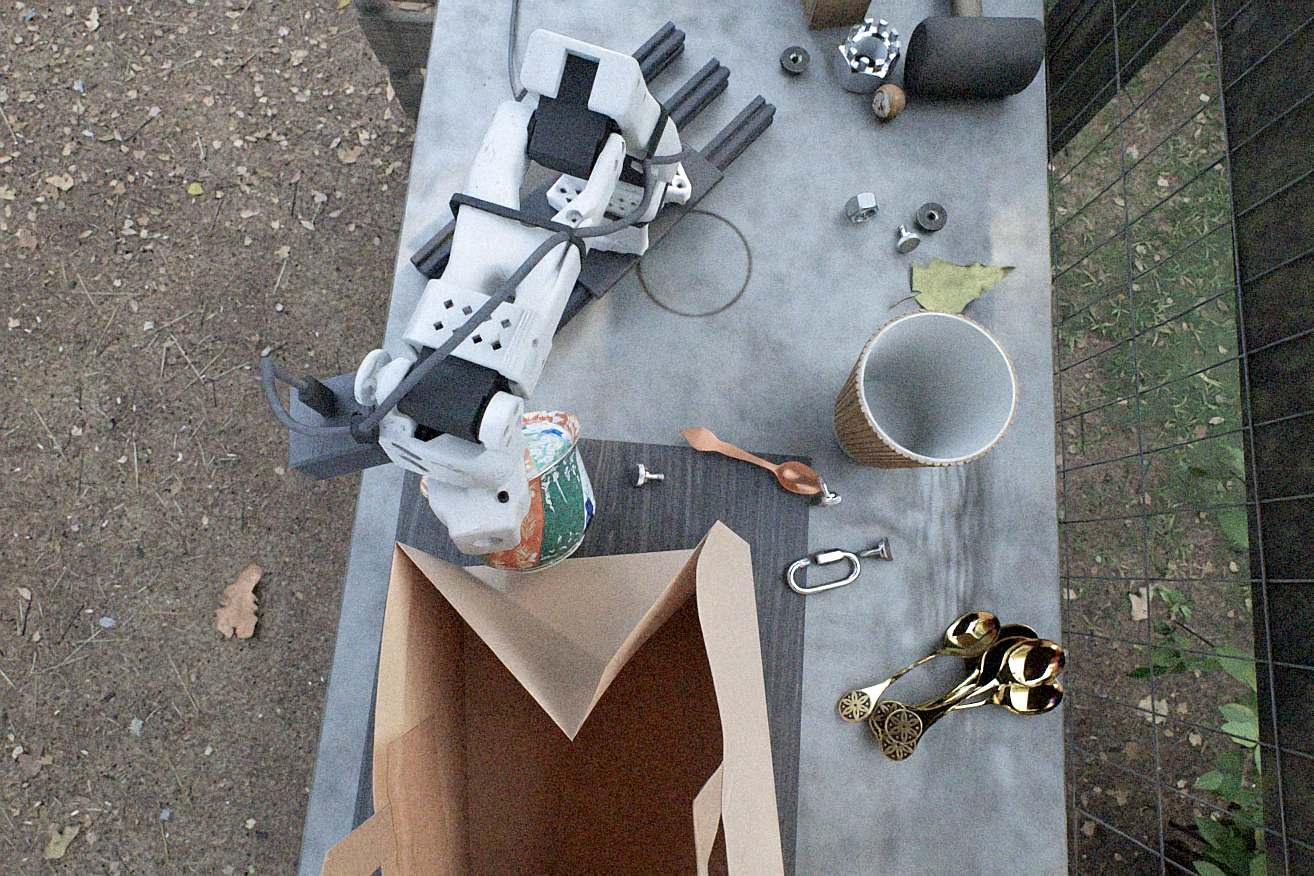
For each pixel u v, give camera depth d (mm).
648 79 577
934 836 477
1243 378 457
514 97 540
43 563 1353
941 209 555
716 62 565
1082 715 1309
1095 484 1391
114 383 1421
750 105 558
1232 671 876
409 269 552
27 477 1384
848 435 479
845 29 595
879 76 562
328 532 1366
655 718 486
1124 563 1363
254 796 1276
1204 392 1425
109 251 1475
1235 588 1355
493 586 482
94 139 1523
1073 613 1344
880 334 427
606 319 545
